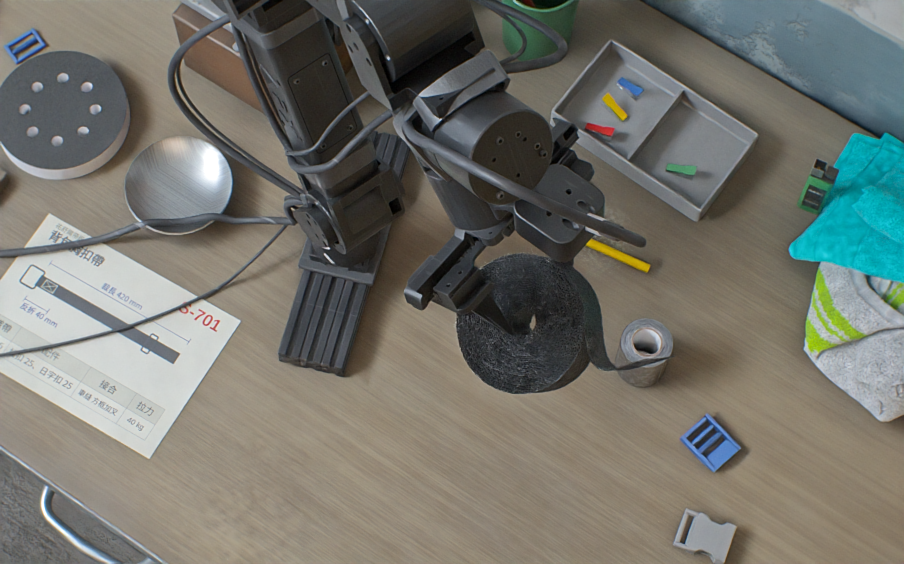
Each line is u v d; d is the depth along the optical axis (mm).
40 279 1578
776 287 1584
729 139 1638
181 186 1606
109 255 1588
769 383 1548
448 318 1569
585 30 1686
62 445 1519
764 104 1657
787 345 1562
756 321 1571
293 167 1404
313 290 1555
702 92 1661
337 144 1388
